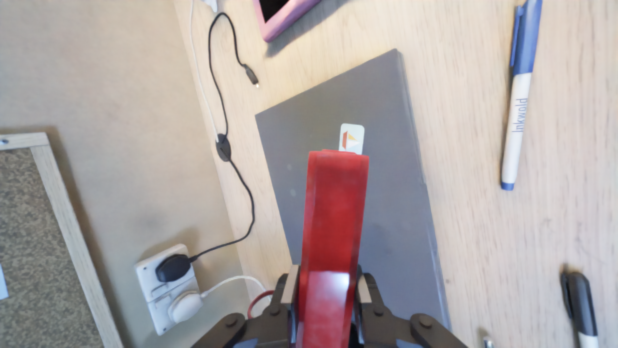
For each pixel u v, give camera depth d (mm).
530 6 148
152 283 407
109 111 397
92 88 381
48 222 329
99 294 362
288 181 327
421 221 215
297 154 302
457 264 226
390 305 261
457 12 181
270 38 303
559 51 152
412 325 89
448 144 206
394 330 87
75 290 346
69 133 358
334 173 101
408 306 246
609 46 138
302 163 300
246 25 343
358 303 105
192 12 431
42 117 337
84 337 350
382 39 222
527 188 178
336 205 103
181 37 497
